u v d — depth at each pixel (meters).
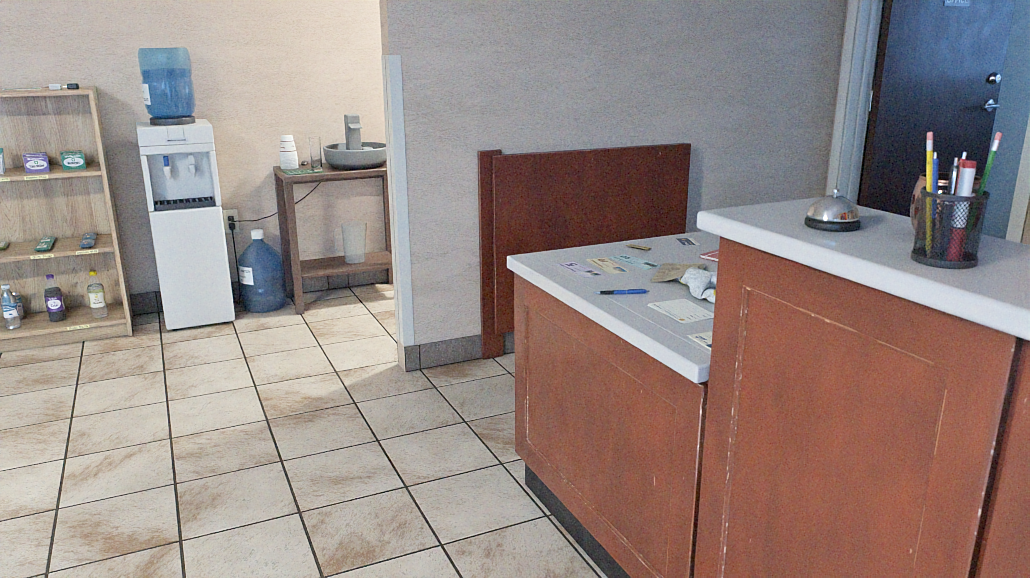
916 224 1.089
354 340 3.733
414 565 2.144
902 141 4.056
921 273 1.031
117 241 3.671
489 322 3.460
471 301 3.421
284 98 4.101
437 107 3.118
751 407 1.433
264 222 4.233
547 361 2.200
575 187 3.414
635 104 3.493
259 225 4.226
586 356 1.986
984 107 4.159
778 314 1.337
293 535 2.275
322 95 4.177
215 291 3.873
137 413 3.018
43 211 3.766
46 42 3.602
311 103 4.165
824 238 1.210
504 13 3.126
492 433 2.854
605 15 3.313
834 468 1.267
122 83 3.774
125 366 3.450
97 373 3.379
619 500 1.929
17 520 2.353
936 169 1.073
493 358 3.522
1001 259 1.093
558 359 2.135
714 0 3.516
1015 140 4.645
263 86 4.042
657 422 1.726
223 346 3.668
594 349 1.927
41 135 3.677
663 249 2.351
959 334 1.025
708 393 1.533
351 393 3.179
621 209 3.536
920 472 1.117
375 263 4.266
